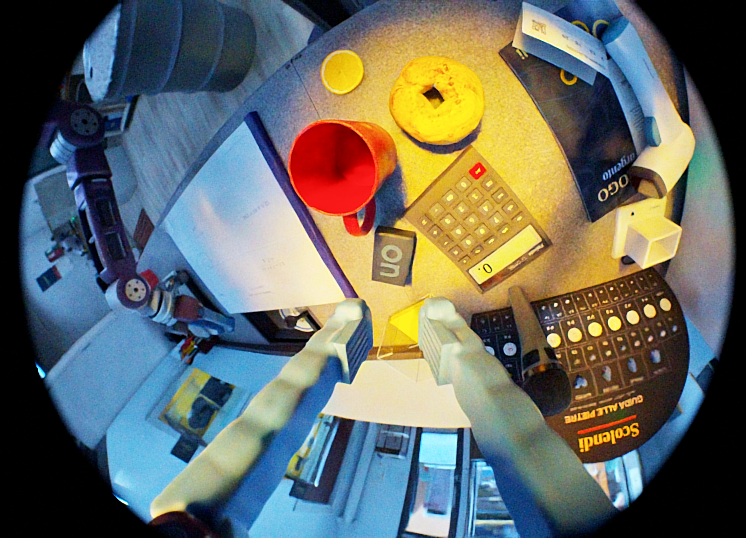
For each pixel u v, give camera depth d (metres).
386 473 2.882
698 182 0.090
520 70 0.143
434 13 0.138
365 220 0.249
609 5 0.065
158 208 2.010
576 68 0.121
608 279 0.231
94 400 0.436
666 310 0.150
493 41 0.140
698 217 0.101
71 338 1.513
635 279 0.202
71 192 1.315
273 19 0.799
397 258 0.278
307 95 0.212
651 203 0.151
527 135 0.181
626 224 0.177
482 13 0.126
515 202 0.209
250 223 0.333
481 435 0.050
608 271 0.225
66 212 1.288
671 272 0.160
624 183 0.158
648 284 0.185
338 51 0.175
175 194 0.358
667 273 0.169
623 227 0.180
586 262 0.231
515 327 0.279
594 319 0.217
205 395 0.641
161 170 1.647
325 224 0.305
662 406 0.096
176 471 0.982
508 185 0.204
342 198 0.213
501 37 0.135
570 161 0.173
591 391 0.170
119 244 0.220
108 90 0.368
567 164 0.181
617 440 0.114
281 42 0.882
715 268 0.078
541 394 0.143
